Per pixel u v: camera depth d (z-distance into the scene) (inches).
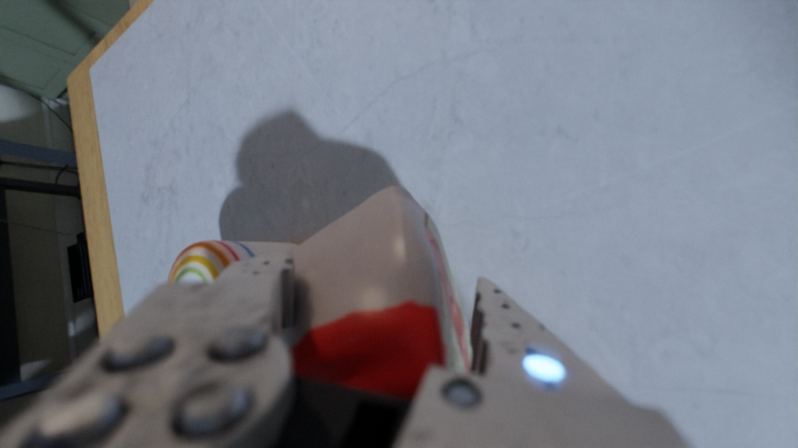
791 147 5.02
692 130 5.52
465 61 7.19
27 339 69.85
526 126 6.61
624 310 5.81
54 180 82.36
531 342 2.54
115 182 12.77
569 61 6.33
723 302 5.26
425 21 7.62
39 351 70.74
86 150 13.83
